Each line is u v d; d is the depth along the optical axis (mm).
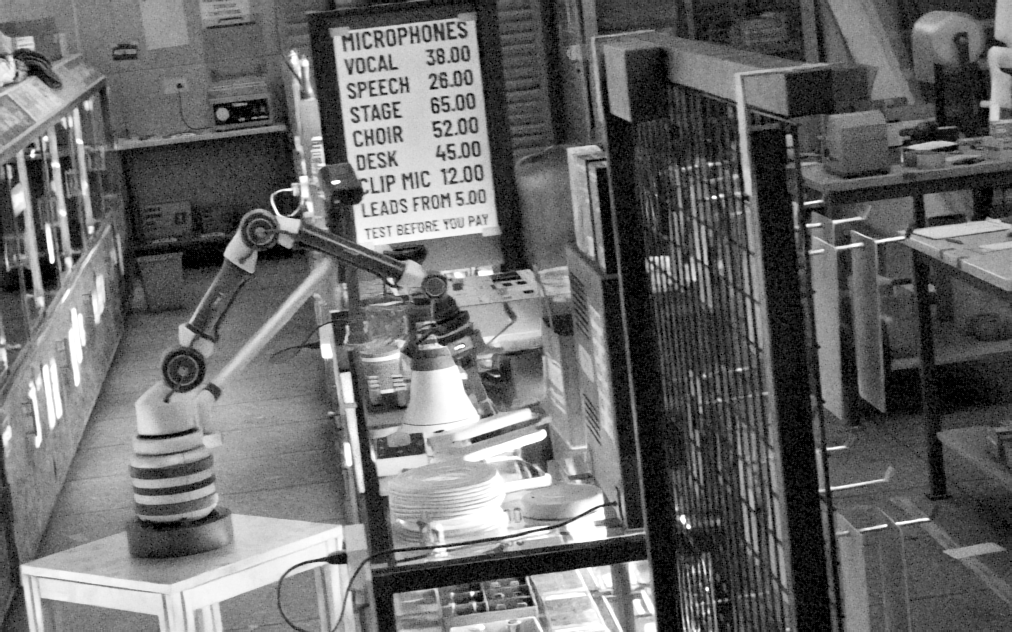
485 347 4231
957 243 7100
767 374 2321
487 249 5962
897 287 8952
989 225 7371
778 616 6505
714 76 2626
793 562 2323
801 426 2306
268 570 4116
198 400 4280
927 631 6229
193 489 4153
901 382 9387
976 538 7054
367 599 4861
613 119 3299
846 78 9328
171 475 4136
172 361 4144
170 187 15750
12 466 7544
